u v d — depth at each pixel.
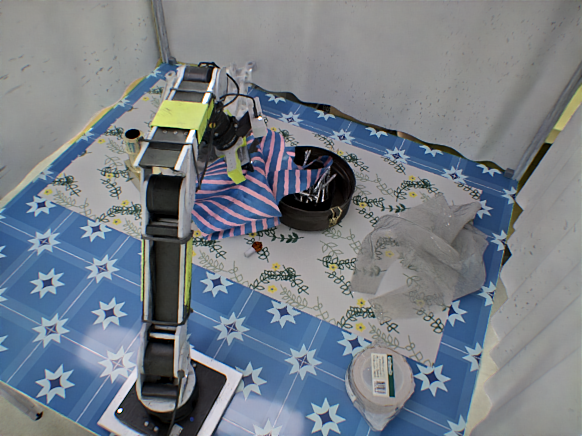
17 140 1.111
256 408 0.861
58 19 1.084
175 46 1.449
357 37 1.186
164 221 0.719
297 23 1.241
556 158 1.049
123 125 1.295
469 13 1.030
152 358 0.730
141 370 0.736
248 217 1.022
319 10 1.175
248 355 0.920
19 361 0.892
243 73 1.210
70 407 0.846
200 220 1.076
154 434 0.798
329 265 1.053
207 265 1.038
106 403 0.853
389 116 1.310
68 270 1.015
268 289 1.009
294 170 1.060
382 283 1.032
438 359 0.934
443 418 0.866
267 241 1.084
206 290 1.002
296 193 1.092
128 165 1.121
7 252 1.035
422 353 0.939
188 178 0.664
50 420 1.491
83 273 1.012
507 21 1.015
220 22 1.330
